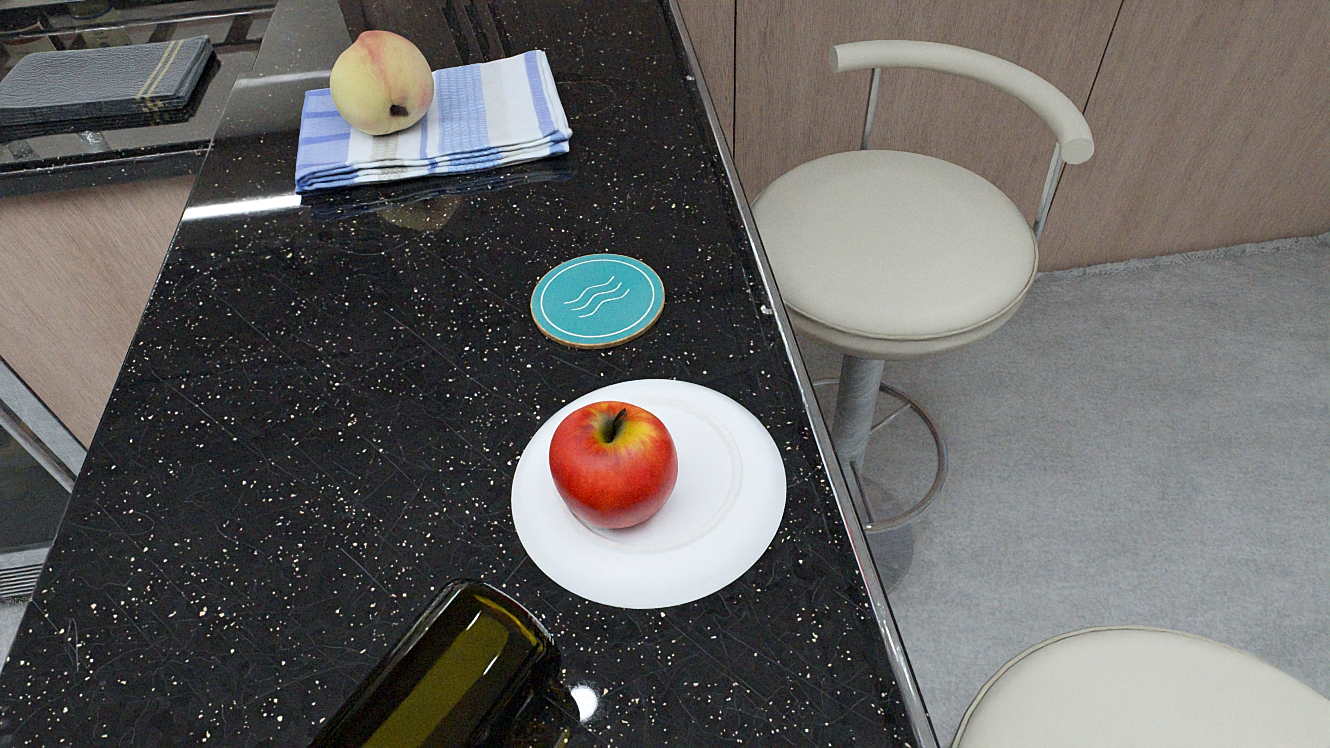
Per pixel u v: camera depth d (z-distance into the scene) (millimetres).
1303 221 2063
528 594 449
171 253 660
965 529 1598
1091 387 1816
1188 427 1733
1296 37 1674
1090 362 1863
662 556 447
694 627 432
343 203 694
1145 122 1773
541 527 464
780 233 1047
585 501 425
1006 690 667
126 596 460
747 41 1511
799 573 450
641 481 420
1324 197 2013
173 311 614
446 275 627
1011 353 1892
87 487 511
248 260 650
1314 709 640
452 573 460
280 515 490
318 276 633
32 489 1453
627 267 615
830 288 979
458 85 786
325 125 741
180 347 589
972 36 1569
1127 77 1684
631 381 537
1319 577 1500
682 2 1442
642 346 568
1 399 1202
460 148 700
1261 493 1620
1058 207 1912
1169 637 688
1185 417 1750
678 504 469
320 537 479
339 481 505
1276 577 1504
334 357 575
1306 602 1470
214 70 1027
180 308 616
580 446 424
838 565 452
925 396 1821
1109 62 1653
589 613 440
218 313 610
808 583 446
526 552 466
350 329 593
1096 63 1650
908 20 1527
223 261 650
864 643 422
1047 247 2000
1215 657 671
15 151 924
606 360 561
